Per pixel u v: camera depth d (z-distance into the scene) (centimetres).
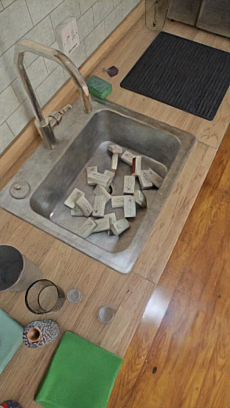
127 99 93.3
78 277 66.0
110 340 59.8
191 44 107.4
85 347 56.7
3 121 70.4
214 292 151.9
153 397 129.3
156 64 101.5
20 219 72.7
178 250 162.8
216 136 86.3
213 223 170.9
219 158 193.6
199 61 102.6
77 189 91.0
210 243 164.9
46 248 69.2
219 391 130.7
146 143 96.3
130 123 91.6
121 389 130.7
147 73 99.1
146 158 102.6
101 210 88.3
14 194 75.0
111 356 56.0
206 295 151.1
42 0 63.9
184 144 84.4
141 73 98.9
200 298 150.4
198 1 102.2
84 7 79.7
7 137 74.6
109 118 94.6
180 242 165.0
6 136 74.1
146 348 138.9
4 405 50.5
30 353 58.4
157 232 71.5
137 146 100.4
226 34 107.4
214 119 89.6
